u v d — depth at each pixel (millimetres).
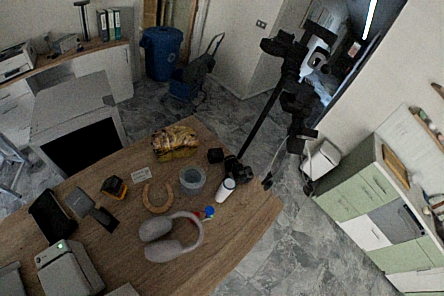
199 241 478
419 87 772
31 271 236
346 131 1517
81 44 1100
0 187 558
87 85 704
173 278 420
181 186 588
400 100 958
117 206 515
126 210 518
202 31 2302
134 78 2066
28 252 267
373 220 1078
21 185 822
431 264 602
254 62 1978
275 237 1283
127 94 1755
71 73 1298
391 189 881
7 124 726
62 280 219
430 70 639
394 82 943
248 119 2201
